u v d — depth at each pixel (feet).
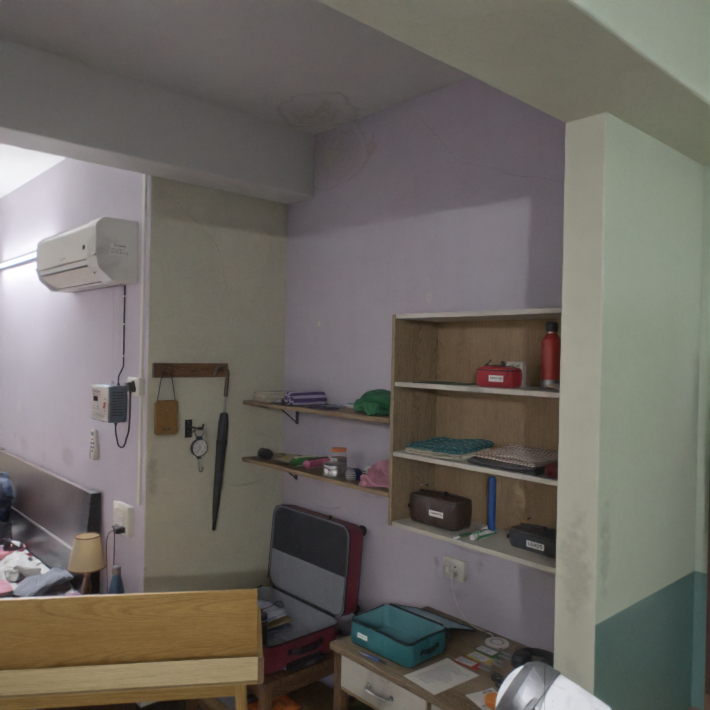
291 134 10.869
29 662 7.015
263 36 7.728
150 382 10.065
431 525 8.305
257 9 7.119
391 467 8.501
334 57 8.240
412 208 9.482
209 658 7.325
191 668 6.989
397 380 8.529
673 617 6.220
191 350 10.528
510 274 8.218
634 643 5.655
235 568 11.167
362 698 7.541
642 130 5.546
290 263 11.680
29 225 14.617
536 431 7.887
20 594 10.963
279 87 9.211
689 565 6.466
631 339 5.507
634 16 4.054
